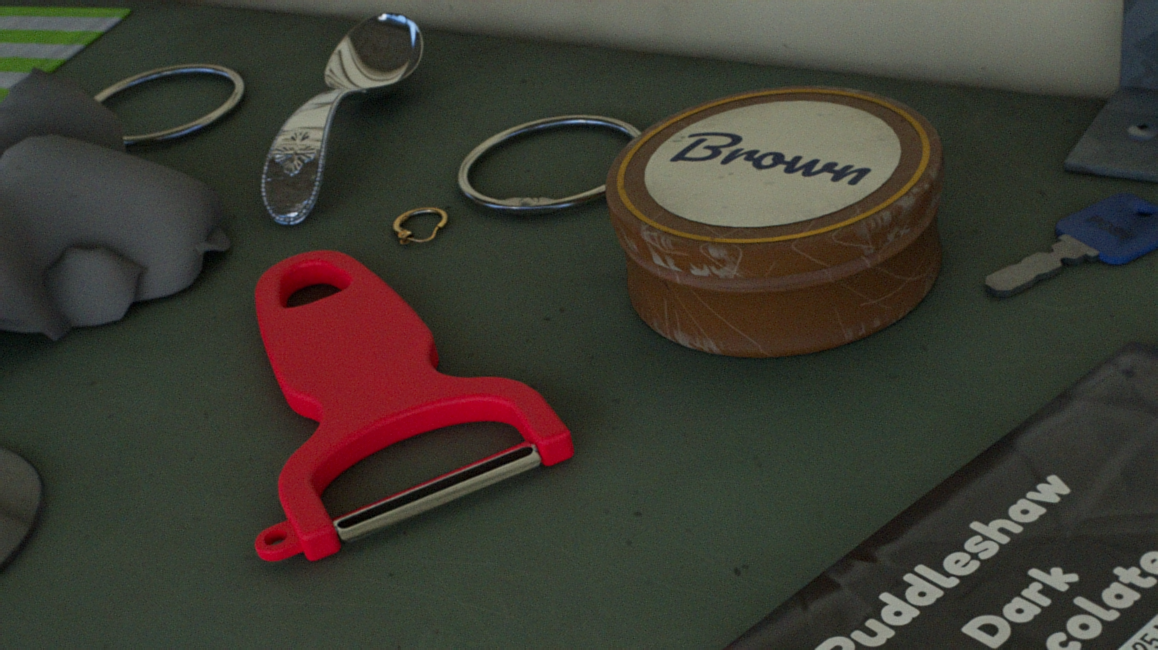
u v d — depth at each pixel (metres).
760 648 0.294
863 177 0.378
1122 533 0.301
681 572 0.330
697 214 0.377
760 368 0.381
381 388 0.384
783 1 0.510
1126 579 0.292
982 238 0.410
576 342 0.401
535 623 0.325
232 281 0.451
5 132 0.463
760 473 0.351
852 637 0.291
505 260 0.437
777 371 0.379
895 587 0.299
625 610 0.324
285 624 0.337
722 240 0.367
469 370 0.399
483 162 0.483
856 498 0.340
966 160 0.441
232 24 0.599
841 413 0.363
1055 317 0.379
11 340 0.444
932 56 0.494
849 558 0.309
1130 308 0.377
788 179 0.382
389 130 0.510
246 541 0.360
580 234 0.442
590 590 0.330
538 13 0.562
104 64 0.587
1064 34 0.469
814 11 0.507
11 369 0.432
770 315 0.375
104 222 0.447
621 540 0.341
